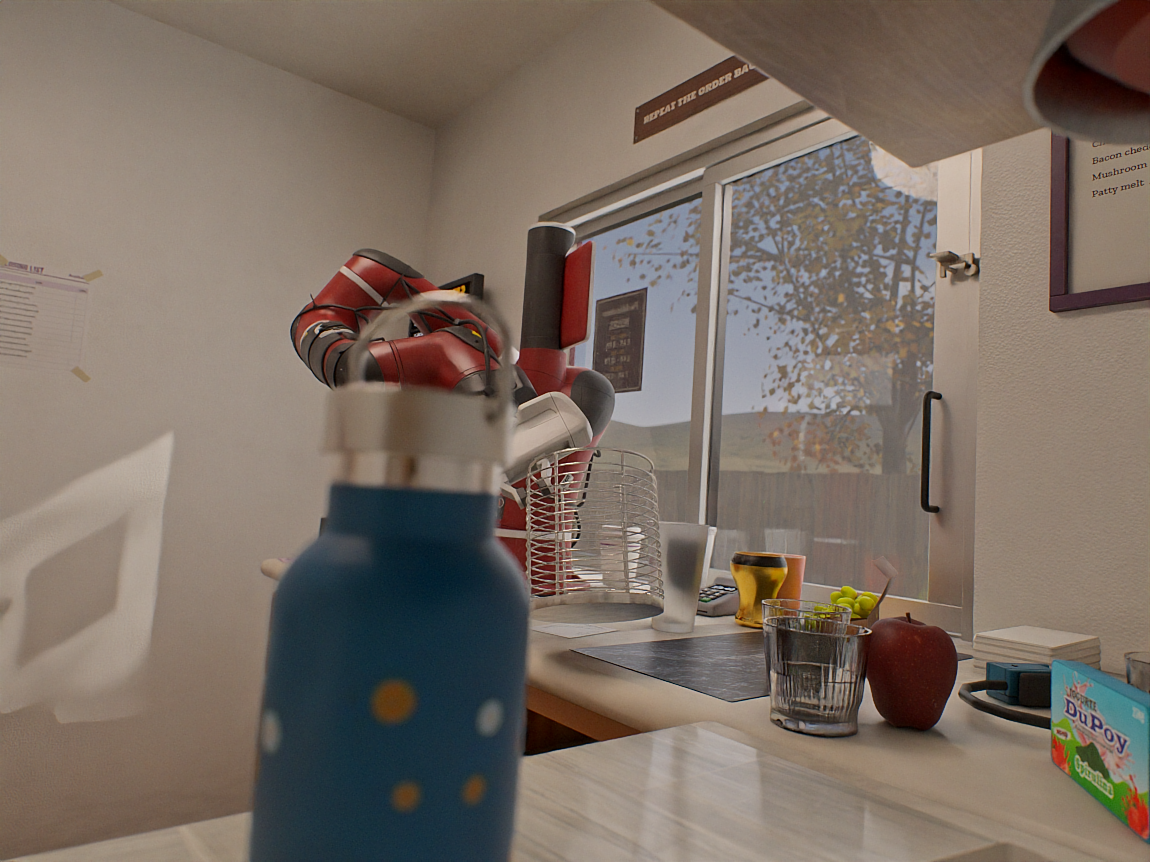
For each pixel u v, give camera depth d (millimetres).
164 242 2134
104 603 2021
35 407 1938
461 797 179
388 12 2034
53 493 1957
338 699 173
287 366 2339
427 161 2662
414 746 174
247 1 2025
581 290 1189
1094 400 994
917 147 452
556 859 365
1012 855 313
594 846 381
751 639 1012
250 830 187
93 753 1996
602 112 1913
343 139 2472
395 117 2590
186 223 2171
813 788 480
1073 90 306
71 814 1962
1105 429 981
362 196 2507
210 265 2208
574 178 1980
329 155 2441
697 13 342
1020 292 1080
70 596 1974
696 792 461
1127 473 957
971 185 1182
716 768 506
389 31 2119
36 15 1962
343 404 193
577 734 1511
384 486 189
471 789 181
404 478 189
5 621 1888
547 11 1987
